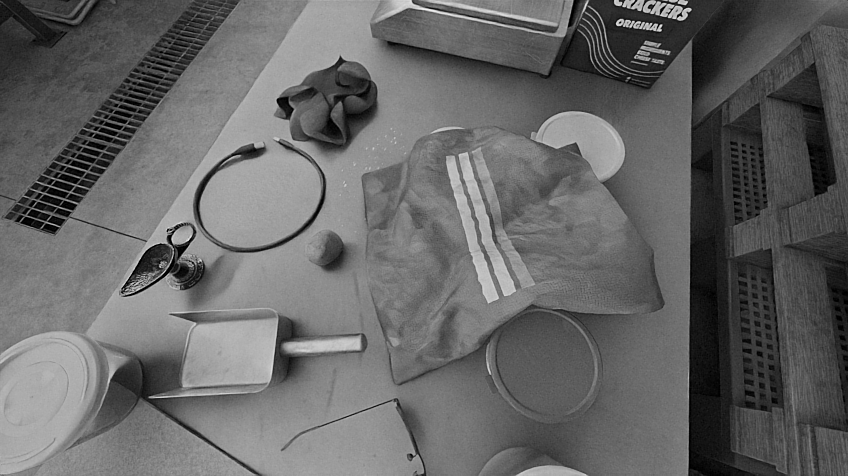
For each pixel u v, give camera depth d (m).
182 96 1.645
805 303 0.685
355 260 0.430
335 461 0.346
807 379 0.631
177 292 0.414
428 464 0.345
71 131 1.565
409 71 0.556
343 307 0.407
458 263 0.356
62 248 1.341
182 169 1.483
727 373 0.775
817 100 0.865
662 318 0.401
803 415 0.608
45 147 1.530
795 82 0.840
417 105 0.528
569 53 0.530
